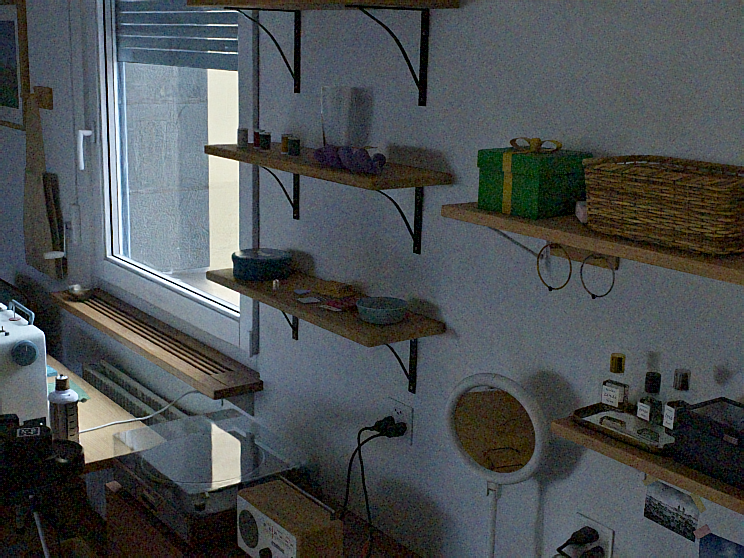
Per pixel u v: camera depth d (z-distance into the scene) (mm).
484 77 1939
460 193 2034
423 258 2152
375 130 2233
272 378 2728
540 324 1897
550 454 1917
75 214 3700
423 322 2114
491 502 1896
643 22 1632
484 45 1929
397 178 1963
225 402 2965
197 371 2831
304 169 2111
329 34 2330
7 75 4121
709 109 1554
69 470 1924
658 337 1682
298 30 2421
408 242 2187
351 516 2393
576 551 1841
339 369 2461
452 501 2171
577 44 1747
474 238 2016
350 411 2444
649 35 1626
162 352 2991
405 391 2258
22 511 3765
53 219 3850
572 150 1784
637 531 1768
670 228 1431
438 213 2095
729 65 1518
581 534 1818
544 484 1940
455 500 2162
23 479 1855
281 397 2701
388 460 2342
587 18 1723
